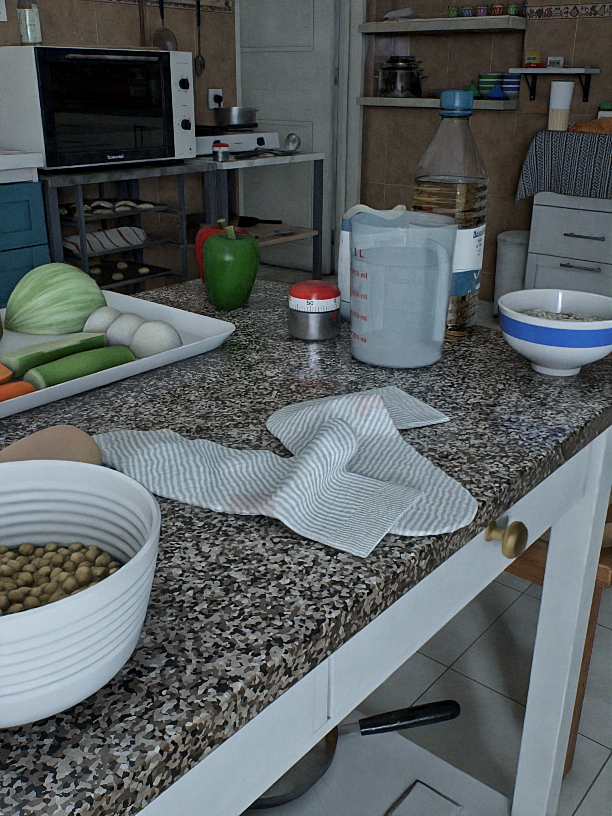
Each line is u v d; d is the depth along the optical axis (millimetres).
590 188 3131
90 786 350
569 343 790
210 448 649
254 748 501
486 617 1753
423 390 801
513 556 689
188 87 2774
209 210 2964
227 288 1052
